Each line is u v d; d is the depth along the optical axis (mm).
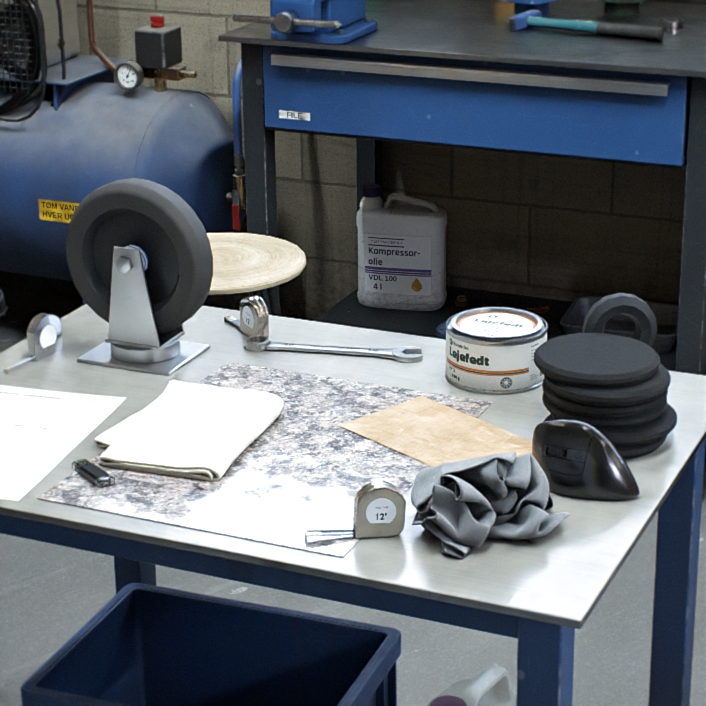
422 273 4232
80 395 2201
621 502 1903
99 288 2305
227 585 3392
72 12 4417
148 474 1981
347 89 3674
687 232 3490
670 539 2249
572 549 1803
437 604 1782
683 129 3417
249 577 1866
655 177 4177
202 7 4513
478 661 3122
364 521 1822
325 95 3699
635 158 3473
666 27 3717
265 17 3558
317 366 2284
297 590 1847
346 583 1819
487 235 4399
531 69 3500
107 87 4321
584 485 1902
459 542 1793
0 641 3208
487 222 4387
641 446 2004
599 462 1898
